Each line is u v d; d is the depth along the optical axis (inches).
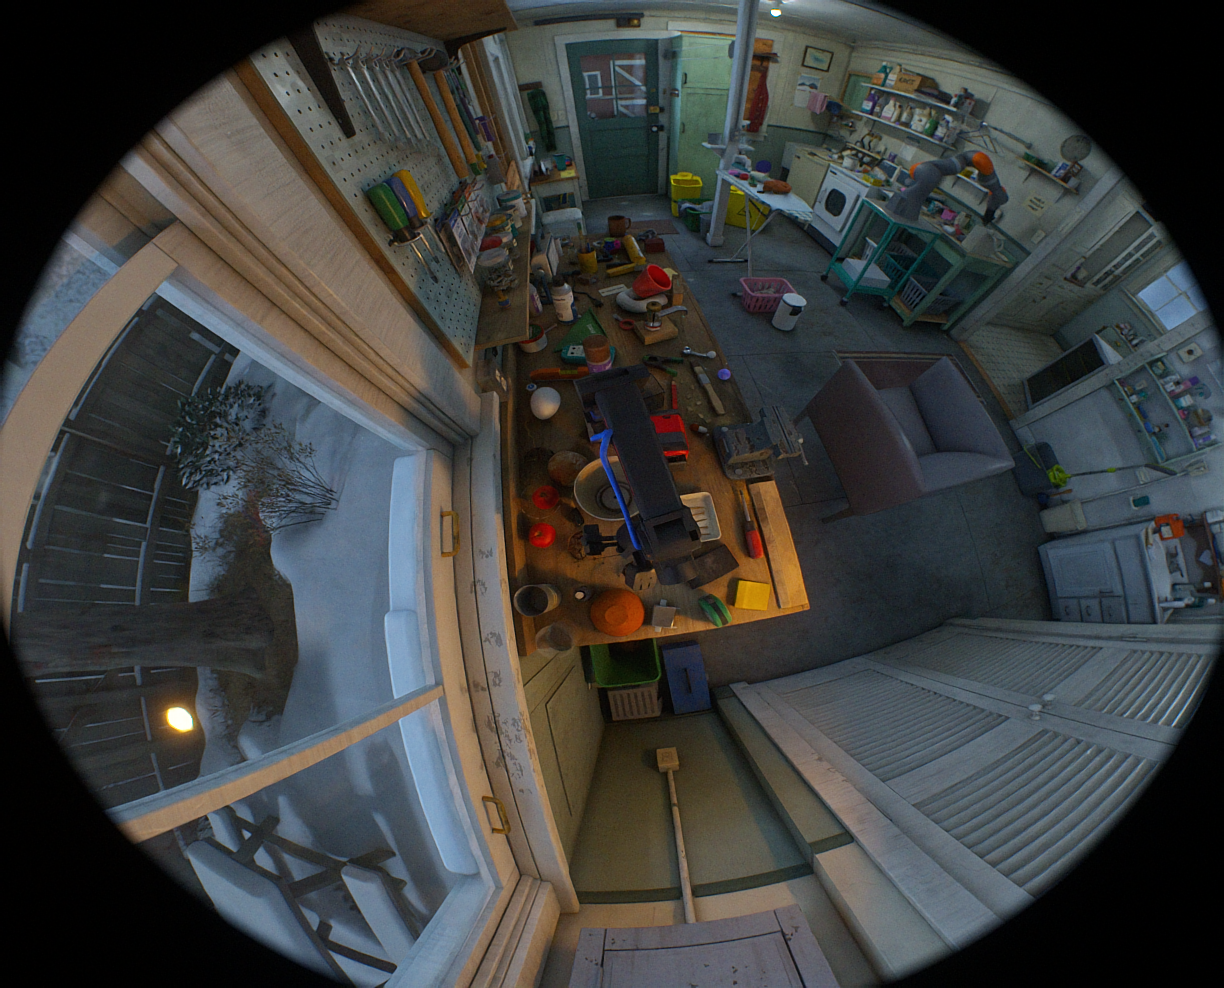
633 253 40.12
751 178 55.27
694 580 26.09
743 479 29.71
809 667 52.75
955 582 54.54
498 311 25.30
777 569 26.34
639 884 13.71
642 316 37.63
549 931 8.20
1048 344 77.89
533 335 34.64
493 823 13.11
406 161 11.53
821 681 45.62
